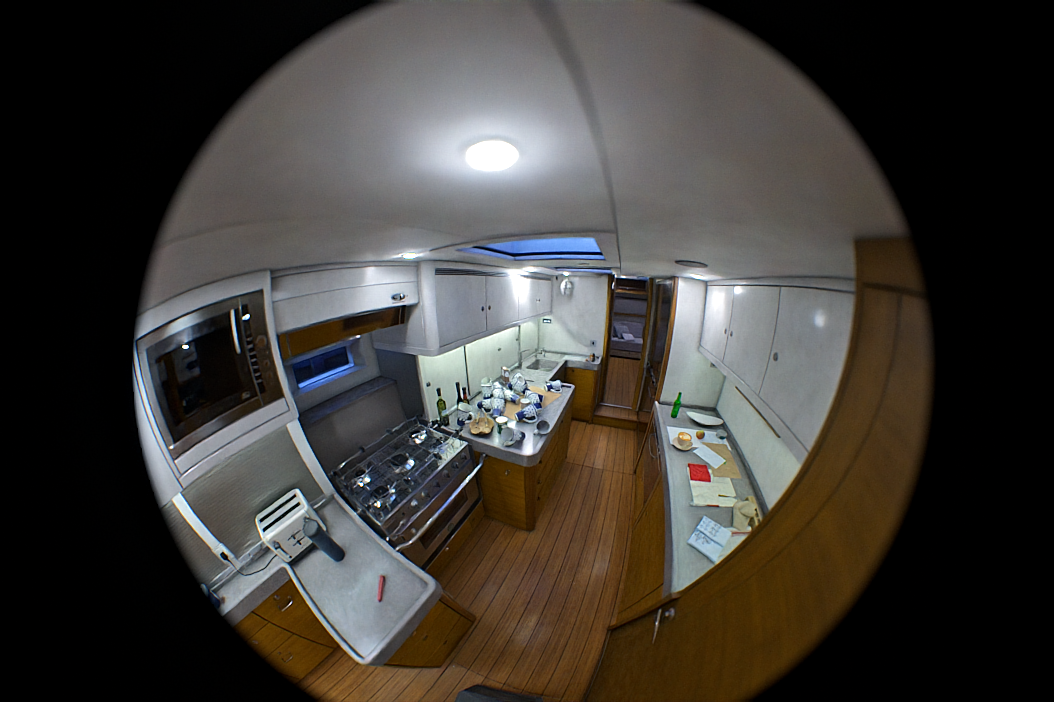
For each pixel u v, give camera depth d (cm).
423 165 19.9
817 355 34.2
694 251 61.4
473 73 6.4
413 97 7.6
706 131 9.2
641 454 210.6
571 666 50.2
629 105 9.5
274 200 11.2
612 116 11.6
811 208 9.4
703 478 99.7
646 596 63.1
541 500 167.4
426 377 148.3
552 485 200.4
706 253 59.5
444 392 168.1
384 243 57.2
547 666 51.3
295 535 40.4
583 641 68.2
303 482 63.5
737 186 16.1
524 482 138.9
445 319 130.2
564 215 46.3
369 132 10.0
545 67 6.3
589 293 294.0
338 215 26.6
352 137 9.5
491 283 170.7
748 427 108.4
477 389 207.9
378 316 95.1
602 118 12.2
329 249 45.3
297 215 18.9
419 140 14.3
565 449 234.3
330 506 72.8
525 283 229.0
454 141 16.0
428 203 33.7
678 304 158.7
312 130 5.4
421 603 43.0
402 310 108.8
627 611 71.2
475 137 15.9
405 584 50.1
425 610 43.2
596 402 340.5
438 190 28.8
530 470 134.3
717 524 67.9
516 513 156.2
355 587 40.3
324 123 5.5
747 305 83.9
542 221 52.1
